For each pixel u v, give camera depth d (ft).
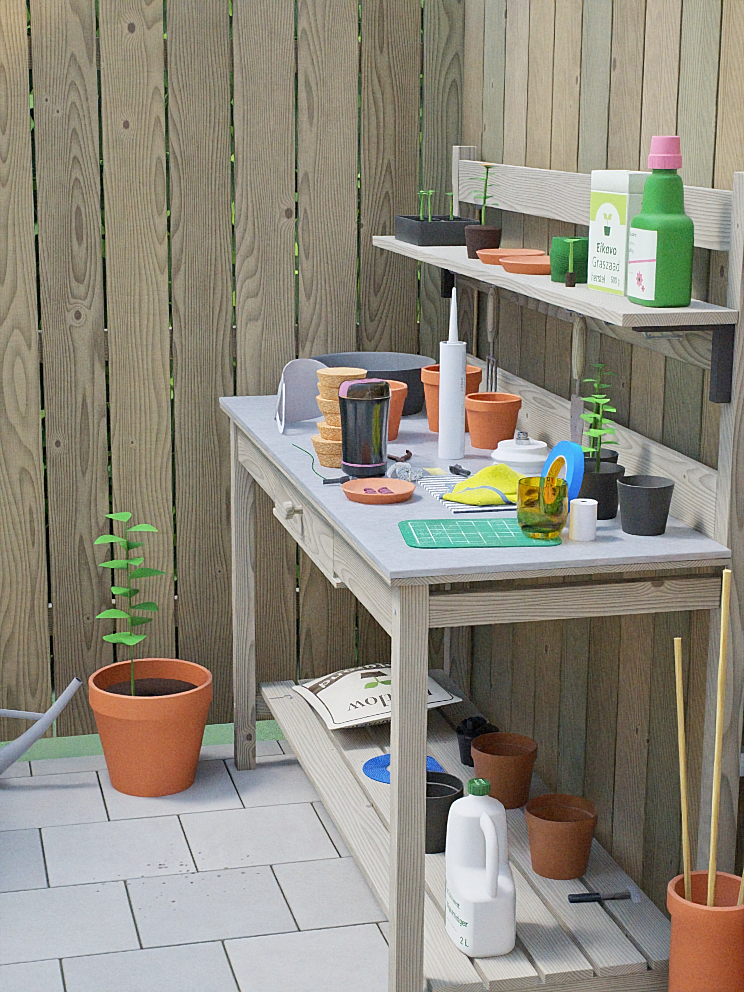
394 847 8.566
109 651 13.446
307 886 11.344
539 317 11.742
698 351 8.829
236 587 12.954
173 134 12.700
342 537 9.504
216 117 12.751
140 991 9.996
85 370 12.919
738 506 8.575
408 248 11.823
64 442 12.998
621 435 9.868
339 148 13.031
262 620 13.705
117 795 12.800
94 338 12.883
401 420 11.940
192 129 12.727
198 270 12.966
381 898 9.731
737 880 8.650
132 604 13.409
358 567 9.168
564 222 11.190
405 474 9.944
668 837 10.029
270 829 12.227
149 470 13.209
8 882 11.372
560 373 11.398
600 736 11.011
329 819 12.412
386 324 13.426
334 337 13.344
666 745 9.992
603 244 9.058
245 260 13.039
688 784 9.718
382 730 12.321
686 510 9.051
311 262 13.169
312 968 10.275
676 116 9.454
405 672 8.321
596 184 9.086
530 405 11.365
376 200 13.190
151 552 13.355
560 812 10.251
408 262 13.361
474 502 9.344
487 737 11.216
